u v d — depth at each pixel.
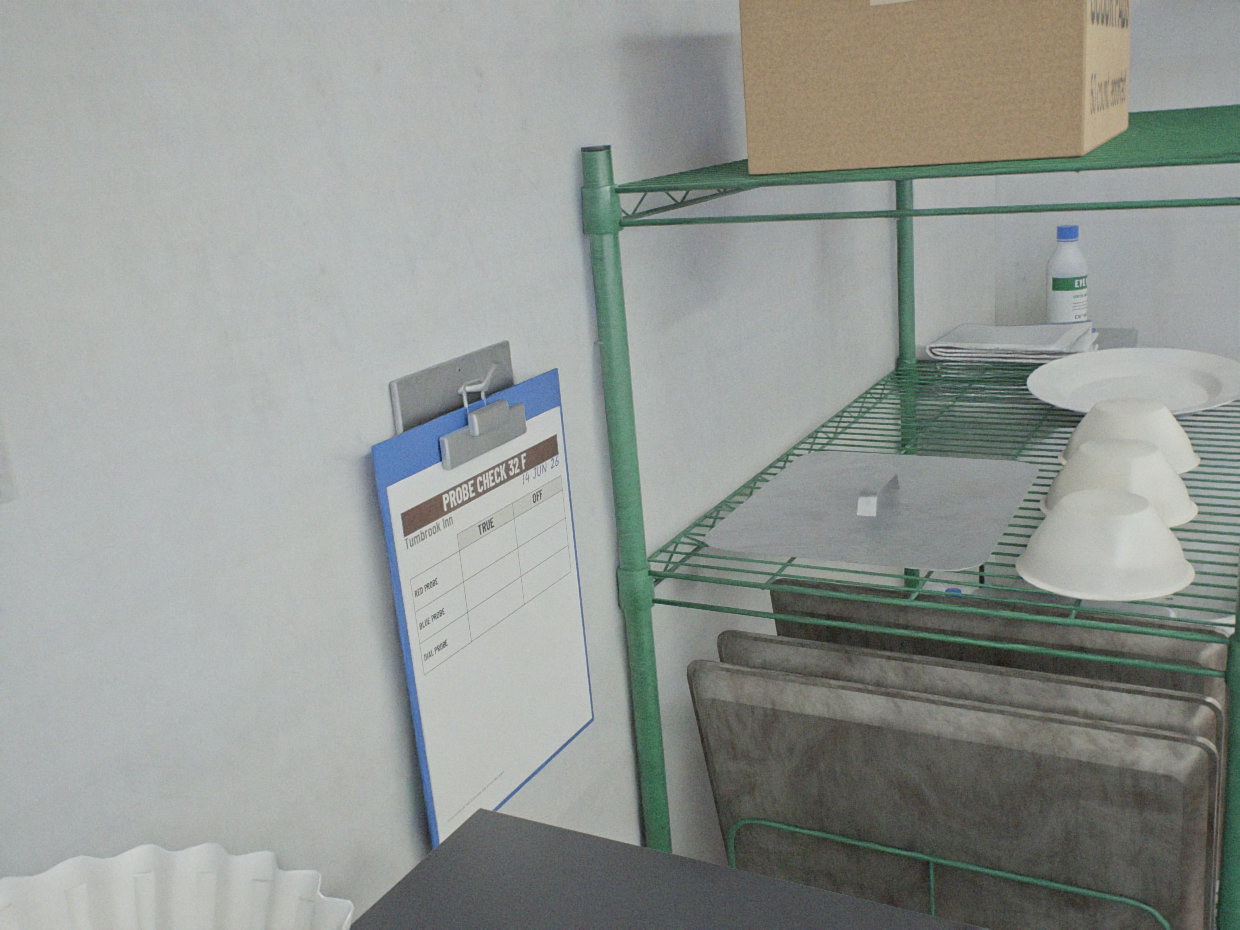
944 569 1.033
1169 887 1.001
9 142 0.573
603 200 1.004
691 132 1.200
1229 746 0.898
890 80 0.930
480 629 0.901
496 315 0.929
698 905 0.697
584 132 1.024
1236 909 0.925
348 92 0.772
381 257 0.809
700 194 1.227
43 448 0.599
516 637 0.944
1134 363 1.631
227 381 0.699
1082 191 2.300
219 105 0.682
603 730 1.120
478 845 0.773
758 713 1.111
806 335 1.517
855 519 1.171
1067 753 0.978
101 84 0.615
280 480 0.741
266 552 0.735
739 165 1.163
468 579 0.884
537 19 0.952
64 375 0.607
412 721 0.870
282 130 0.724
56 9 0.590
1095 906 1.049
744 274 1.336
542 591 0.973
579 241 1.028
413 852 0.881
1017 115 0.897
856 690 1.070
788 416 1.480
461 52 0.871
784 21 0.952
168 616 0.673
